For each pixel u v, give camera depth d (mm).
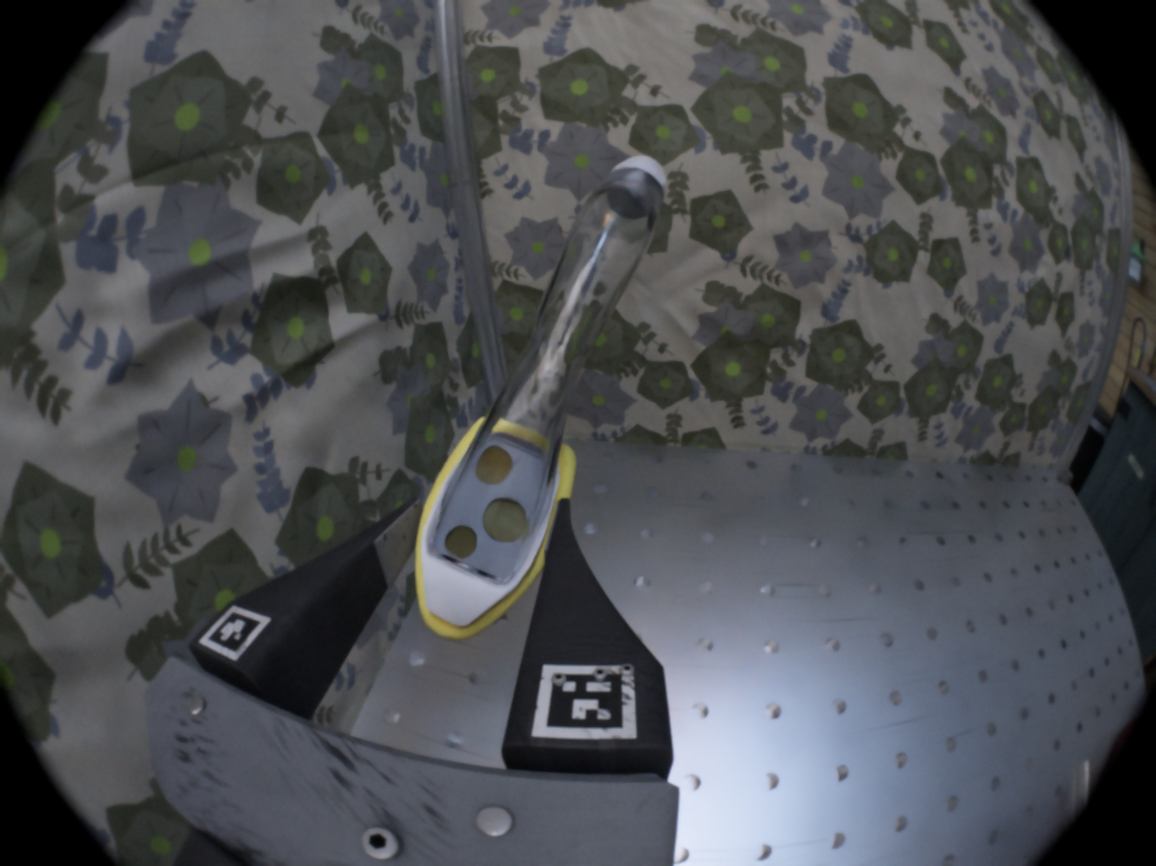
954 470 358
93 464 71
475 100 271
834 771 169
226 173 110
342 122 170
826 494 364
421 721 223
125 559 83
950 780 115
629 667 73
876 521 325
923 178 216
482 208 334
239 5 54
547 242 345
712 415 416
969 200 206
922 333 301
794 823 141
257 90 102
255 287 148
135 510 91
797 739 189
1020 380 278
